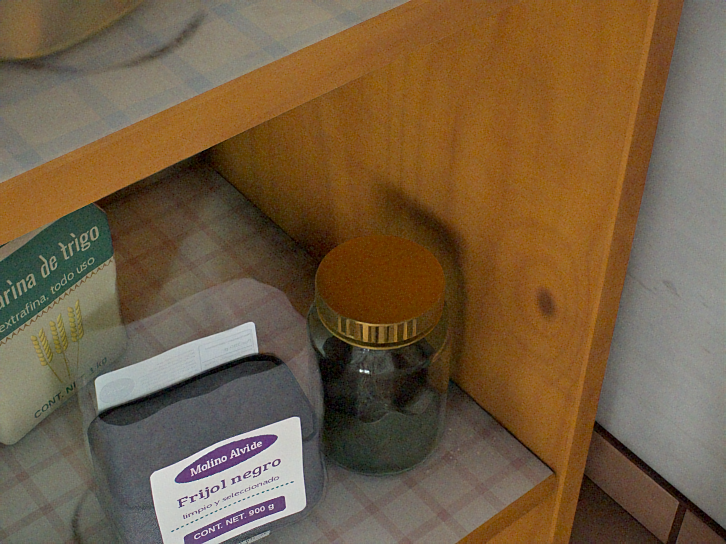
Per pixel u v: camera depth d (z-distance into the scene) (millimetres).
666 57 548
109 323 784
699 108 971
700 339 1094
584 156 598
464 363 782
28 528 721
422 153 712
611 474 1290
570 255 642
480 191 682
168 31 413
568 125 597
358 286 679
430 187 721
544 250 659
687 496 1215
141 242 896
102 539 716
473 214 698
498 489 742
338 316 665
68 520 725
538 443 753
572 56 573
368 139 753
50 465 754
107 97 387
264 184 899
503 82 622
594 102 575
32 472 750
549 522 786
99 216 733
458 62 645
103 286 763
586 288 644
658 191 1052
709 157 986
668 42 542
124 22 417
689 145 998
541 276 672
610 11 540
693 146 995
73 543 714
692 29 940
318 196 839
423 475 749
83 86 391
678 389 1151
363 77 726
